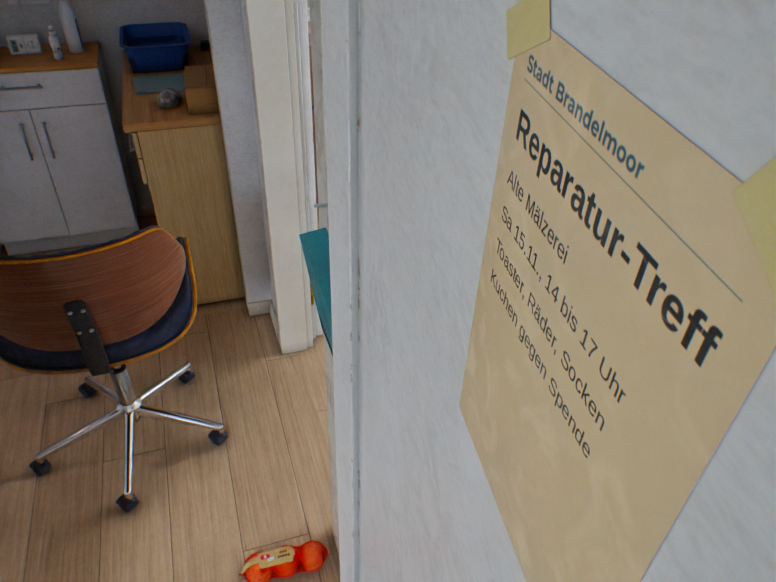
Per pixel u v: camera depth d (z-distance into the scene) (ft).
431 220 1.231
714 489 0.498
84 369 5.565
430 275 1.284
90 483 6.640
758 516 0.454
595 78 0.600
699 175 0.474
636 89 0.541
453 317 1.154
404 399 1.691
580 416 0.703
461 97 0.983
